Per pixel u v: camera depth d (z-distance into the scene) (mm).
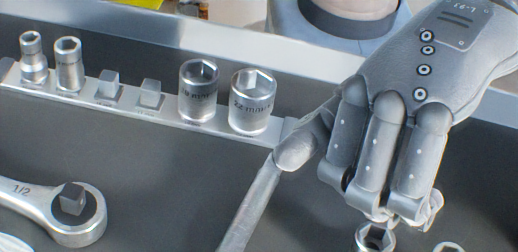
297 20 834
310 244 444
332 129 380
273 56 551
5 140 473
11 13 574
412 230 461
